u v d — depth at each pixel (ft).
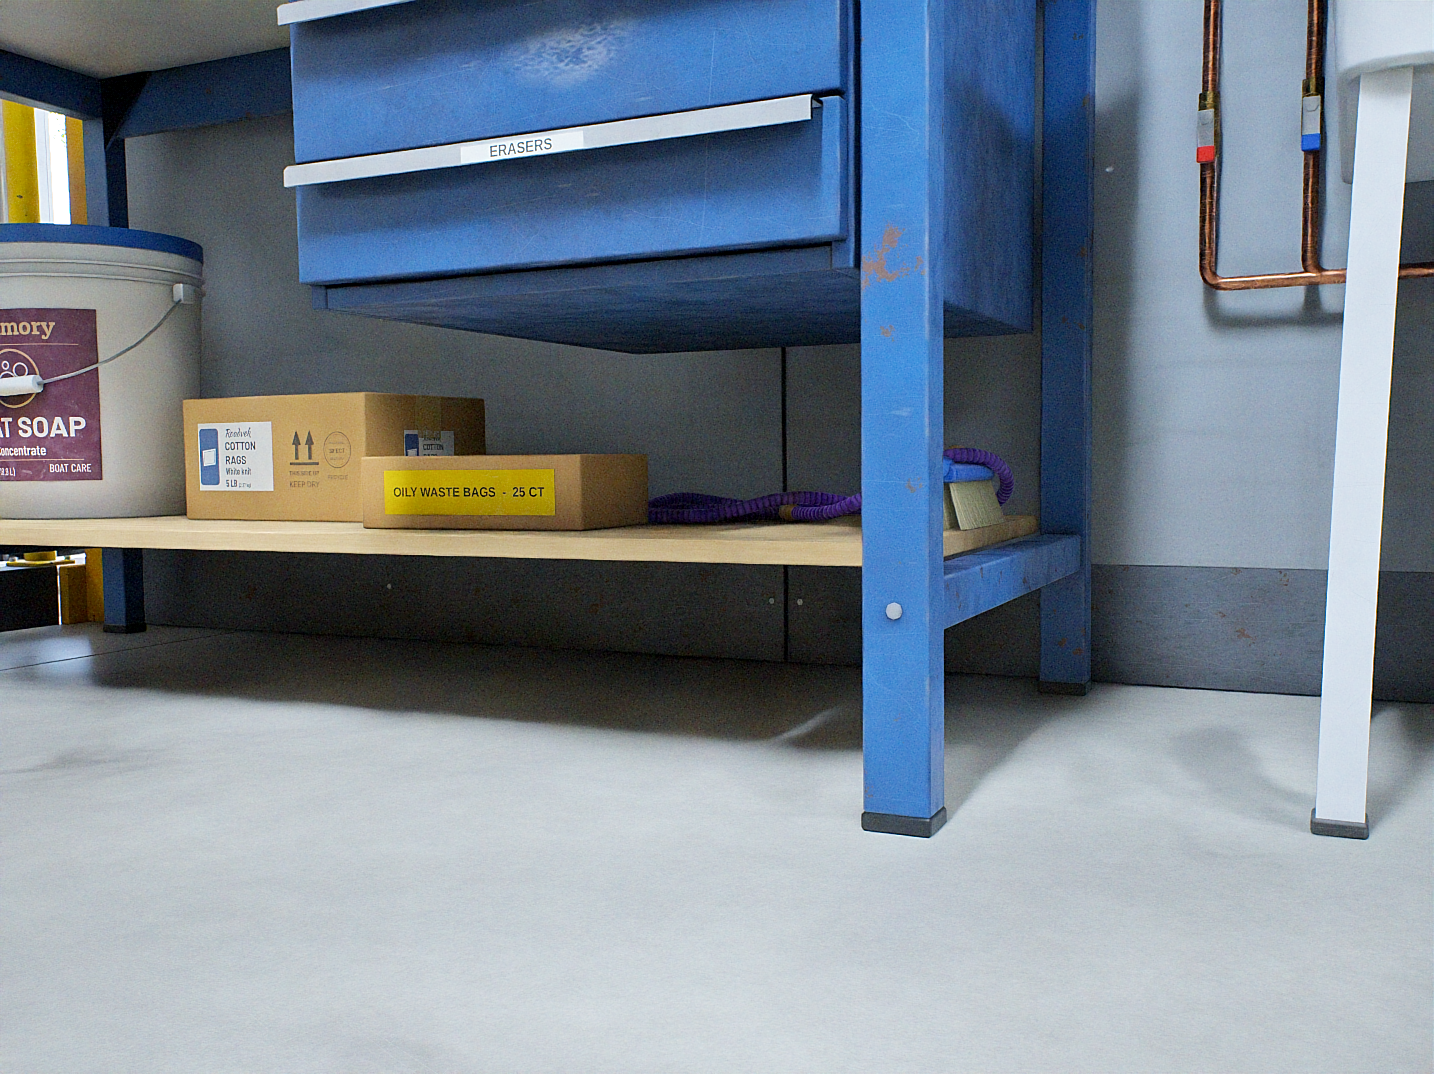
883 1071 1.903
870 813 3.103
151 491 5.767
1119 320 4.965
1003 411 5.173
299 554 6.799
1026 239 4.656
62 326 5.513
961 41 3.844
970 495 4.124
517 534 4.054
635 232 3.234
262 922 2.554
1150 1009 2.108
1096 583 5.056
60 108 6.627
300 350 6.717
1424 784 3.513
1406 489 4.587
